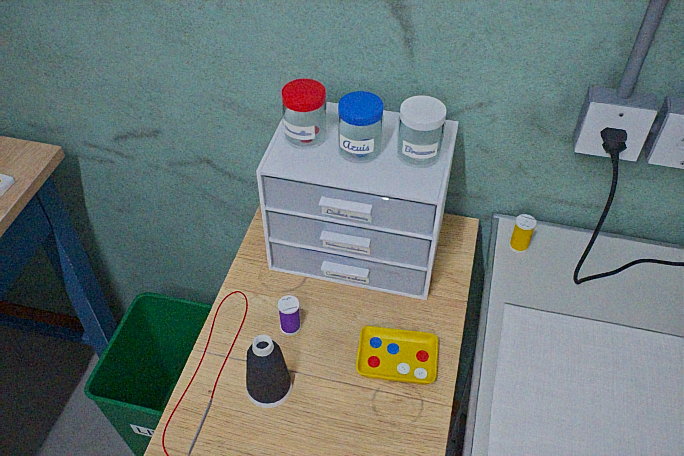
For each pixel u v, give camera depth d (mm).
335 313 983
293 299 928
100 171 1300
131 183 1303
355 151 876
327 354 935
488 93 958
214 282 1483
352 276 999
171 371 1666
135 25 1024
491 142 1020
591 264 1021
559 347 917
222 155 1184
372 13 911
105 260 1527
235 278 1027
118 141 1224
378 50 951
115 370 1407
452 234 1090
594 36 858
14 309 1802
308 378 909
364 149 873
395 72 971
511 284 994
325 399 888
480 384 881
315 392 895
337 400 887
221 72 1049
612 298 977
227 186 1241
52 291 1693
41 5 1041
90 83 1136
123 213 1380
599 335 930
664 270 1013
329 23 939
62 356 1760
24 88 1184
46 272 1632
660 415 848
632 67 853
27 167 1171
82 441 1600
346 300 999
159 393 1634
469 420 846
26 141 1219
